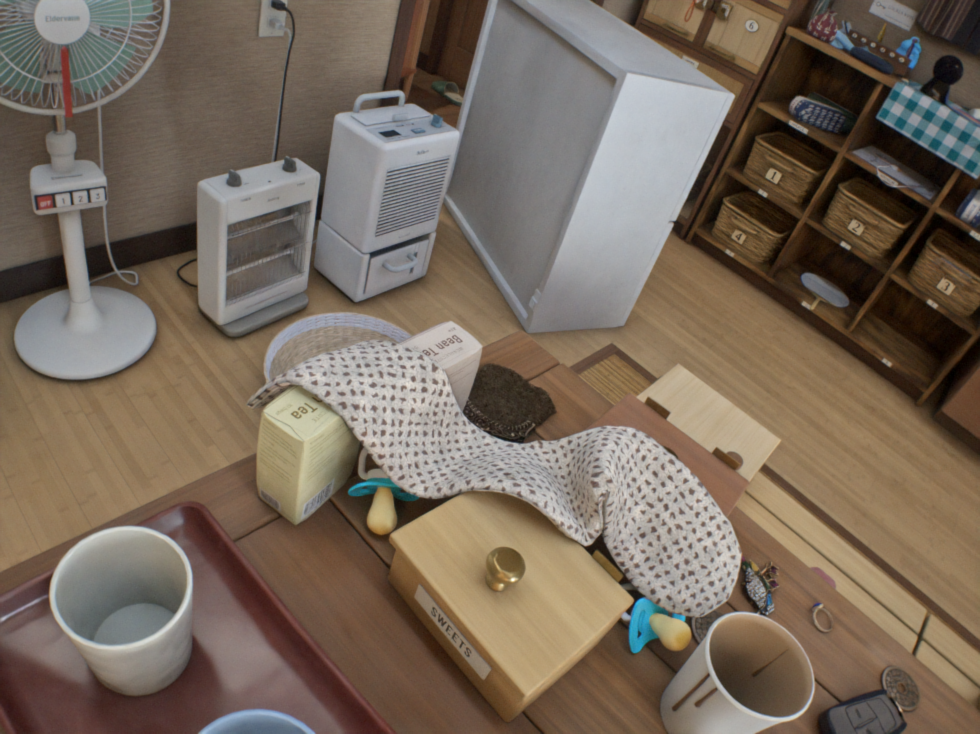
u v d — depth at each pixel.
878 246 2.141
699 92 1.515
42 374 1.298
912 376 2.191
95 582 0.305
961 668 0.833
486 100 2.017
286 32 1.544
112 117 1.358
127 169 1.463
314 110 1.760
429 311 1.828
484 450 0.446
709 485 0.460
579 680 0.386
